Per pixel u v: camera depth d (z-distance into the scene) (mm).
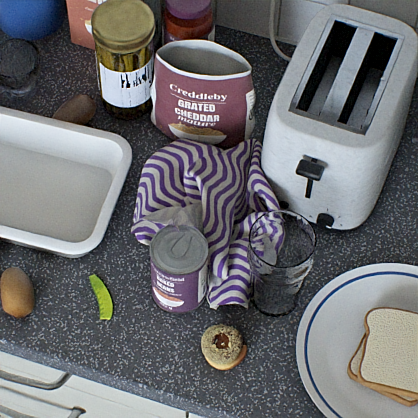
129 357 1532
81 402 1743
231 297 1545
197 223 1541
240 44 1810
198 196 1563
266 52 1801
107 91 1678
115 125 1729
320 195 1564
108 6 1610
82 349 1538
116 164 1661
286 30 1793
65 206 1648
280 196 1603
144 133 1721
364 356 1495
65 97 1756
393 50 1563
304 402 1498
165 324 1557
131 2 1613
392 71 1545
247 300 1563
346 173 1509
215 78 1563
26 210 1644
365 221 1630
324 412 1468
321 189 1552
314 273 1597
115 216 1646
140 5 1610
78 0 1721
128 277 1594
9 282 1543
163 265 1484
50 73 1781
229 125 1647
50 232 1625
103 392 1680
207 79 1566
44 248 1599
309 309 1545
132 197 1662
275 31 1803
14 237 1561
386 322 1520
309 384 1490
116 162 1659
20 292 1535
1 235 1565
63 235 1623
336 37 1619
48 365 1559
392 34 1577
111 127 1727
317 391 1486
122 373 1520
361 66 1564
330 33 1593
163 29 1701
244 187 1602
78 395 1724
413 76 1564
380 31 1580
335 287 1564
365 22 1589
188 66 1646
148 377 1517
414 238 1626
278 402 1498
